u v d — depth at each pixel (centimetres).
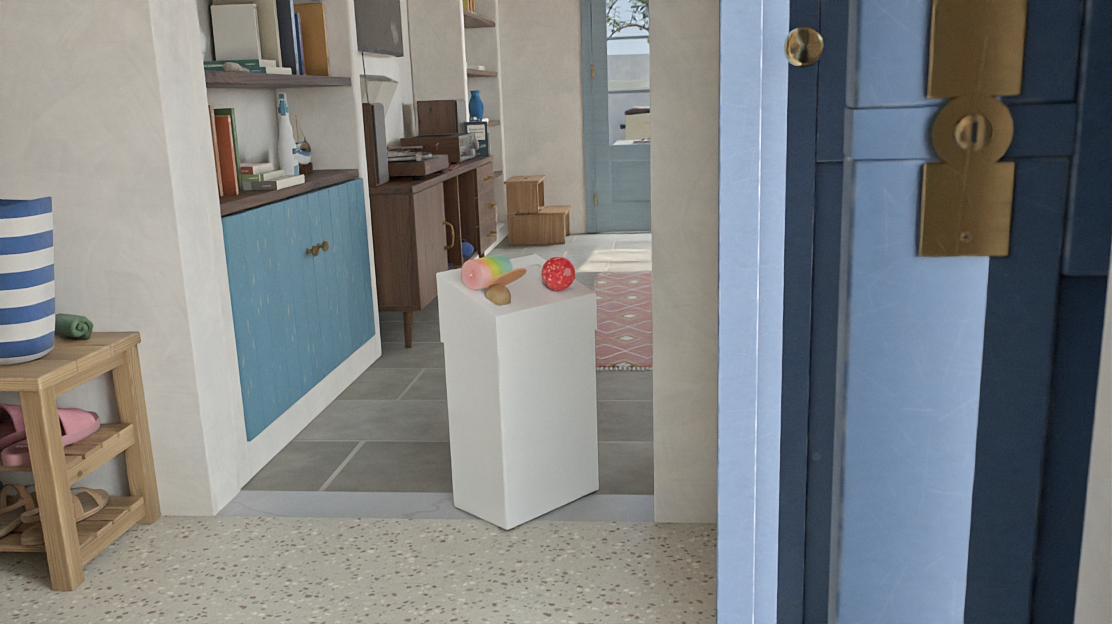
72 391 223.4
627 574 192.9
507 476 211.0
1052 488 49.4
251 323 247.5
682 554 200.4
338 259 314.9
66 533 191.6
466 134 489.1
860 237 47.3
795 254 122.9
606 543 206.5
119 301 216.8
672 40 191.3
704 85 192.7
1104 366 39.1
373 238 360.8
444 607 182.8
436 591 188.8
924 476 49.5
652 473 243.7
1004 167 45.0
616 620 176.2
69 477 194.5
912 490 49.8
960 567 50.2
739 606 133.0
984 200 45.5
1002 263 46.3
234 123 264.1
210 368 226.0
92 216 212.7
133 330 218.1
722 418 126.7
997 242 45.8
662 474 213.0
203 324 222.7
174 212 210.5
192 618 182.0
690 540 206.5
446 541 210.0
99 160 209.5
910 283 47.3
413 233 359.0
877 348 48.4
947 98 45.1
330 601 186.4
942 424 48.7
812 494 131.6
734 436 127.3
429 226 380.0
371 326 350.1
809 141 119.6
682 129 195.1
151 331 217.7
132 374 216.1
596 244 617.4
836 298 125.2
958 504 49.5
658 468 212.8
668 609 179.3
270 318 259.5
